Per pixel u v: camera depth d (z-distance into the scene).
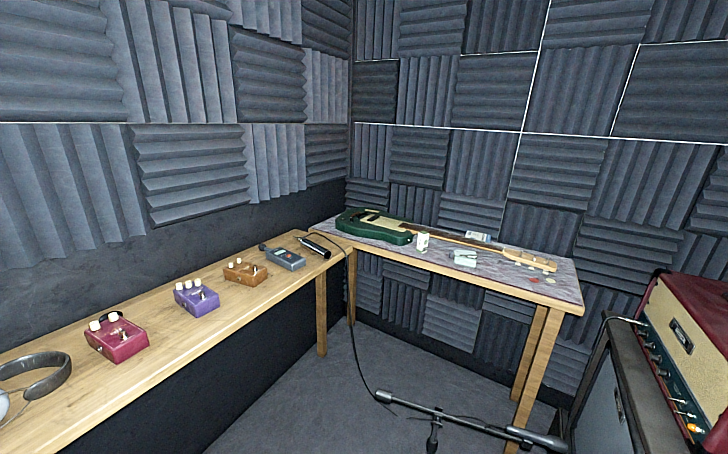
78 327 0.691
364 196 1.605
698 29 0.827
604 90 0.980
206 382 1.089
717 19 0.814
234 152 0.985
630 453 0.651
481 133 1.212
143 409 0.902
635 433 0.644
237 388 1.236
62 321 0.687
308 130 1.243
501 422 1.314
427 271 1.526
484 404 1.394
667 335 0.701
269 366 1.391
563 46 1.003
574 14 0.967
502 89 1.123
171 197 0.828
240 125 0.983
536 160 1.140
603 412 0.850
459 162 1.282
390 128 1.409
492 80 1.146
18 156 0.564
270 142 1.096
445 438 1.238
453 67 1.183
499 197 1.231
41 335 0.660
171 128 0.789
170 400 0.975
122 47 0.662
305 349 1.636
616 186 1.029
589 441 0.897
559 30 0.995
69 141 0.626
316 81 1.233
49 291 0.657
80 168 0.655
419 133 1.334
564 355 1.279
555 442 0.771
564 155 1.071
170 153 0.792
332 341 1.738
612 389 0.830
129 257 0.781
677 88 0.889
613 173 1.034
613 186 1.040
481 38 1.104
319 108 1.273
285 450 1.167
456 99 1.207
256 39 0.939
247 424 1.257
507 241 1.284
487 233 1.308
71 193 0.639
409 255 1.116
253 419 1.278
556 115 1.063
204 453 1.144
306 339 1.623
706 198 0.916
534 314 1.258
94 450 0.806
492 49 1.097
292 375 1.501
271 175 1.139
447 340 1.583
